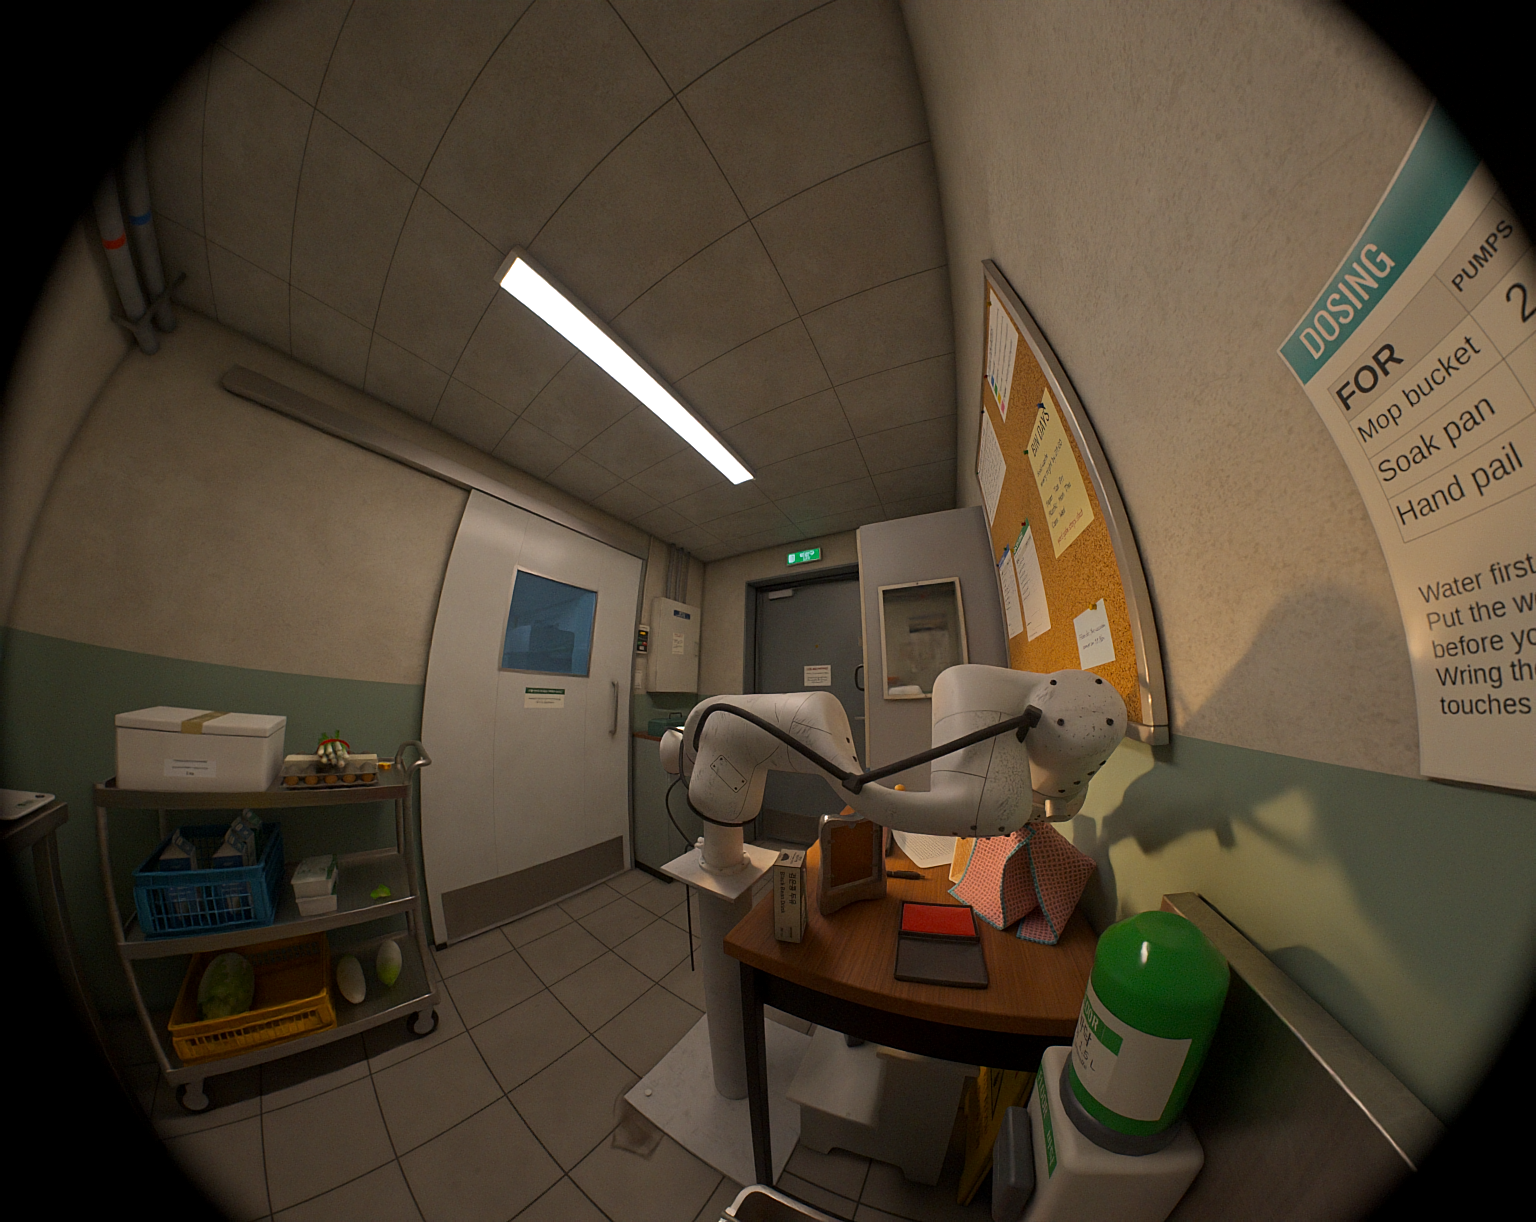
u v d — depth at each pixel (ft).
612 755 5.467
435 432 3.052
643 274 1.984
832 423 3.995
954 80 0.497
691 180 1.325
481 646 3.647
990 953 0.905
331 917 0.965
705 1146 1.012
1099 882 0.926
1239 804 0.374
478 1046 1.297
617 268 1.886
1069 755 0.573
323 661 1.944
